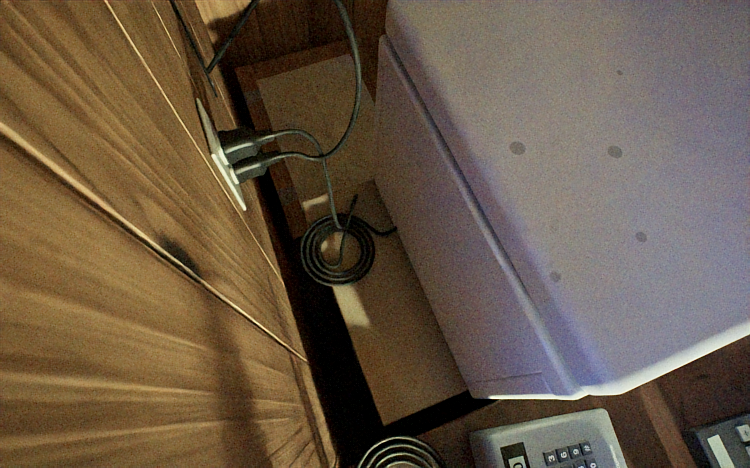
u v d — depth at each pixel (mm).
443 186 429
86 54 146
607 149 350
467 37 396
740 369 599
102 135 135
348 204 719
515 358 400
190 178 246
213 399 153
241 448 166
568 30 404
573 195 332
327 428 566
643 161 347
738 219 328
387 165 612
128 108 173
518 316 363
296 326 642
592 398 578
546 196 331
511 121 359
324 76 1163
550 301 311
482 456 499
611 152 349
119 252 118
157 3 364
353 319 641
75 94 125
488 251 377
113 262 112
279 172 1039
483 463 499
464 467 540
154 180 174
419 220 550
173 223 179
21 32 105
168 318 137
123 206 131
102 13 183
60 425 72
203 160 315
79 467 73
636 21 412
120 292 110
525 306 348
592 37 401
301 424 345
